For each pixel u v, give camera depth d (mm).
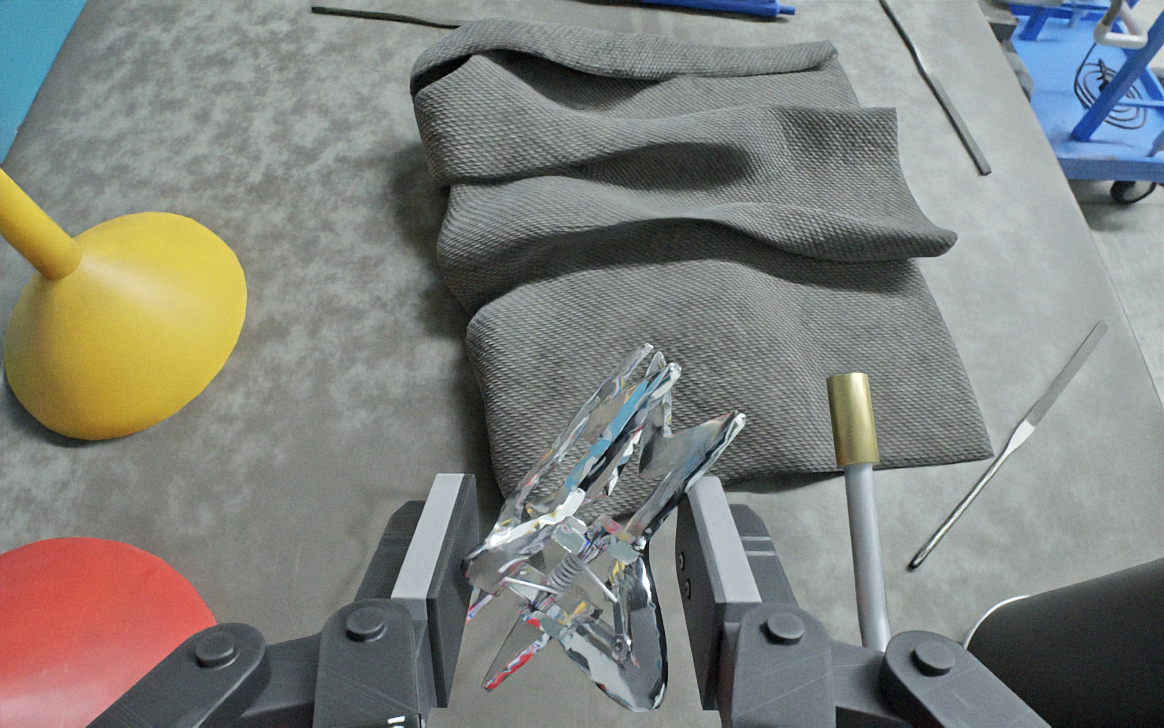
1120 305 307
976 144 349
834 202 329
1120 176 1268
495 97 294
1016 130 358
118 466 267
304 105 360
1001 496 265
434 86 294
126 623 217
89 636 207
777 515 261
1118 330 301
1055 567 251
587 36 326
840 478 268
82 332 256
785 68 371
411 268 312
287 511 260
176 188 334
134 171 339
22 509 257
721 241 298
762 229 288
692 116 316
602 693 232
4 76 339
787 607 94
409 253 316
